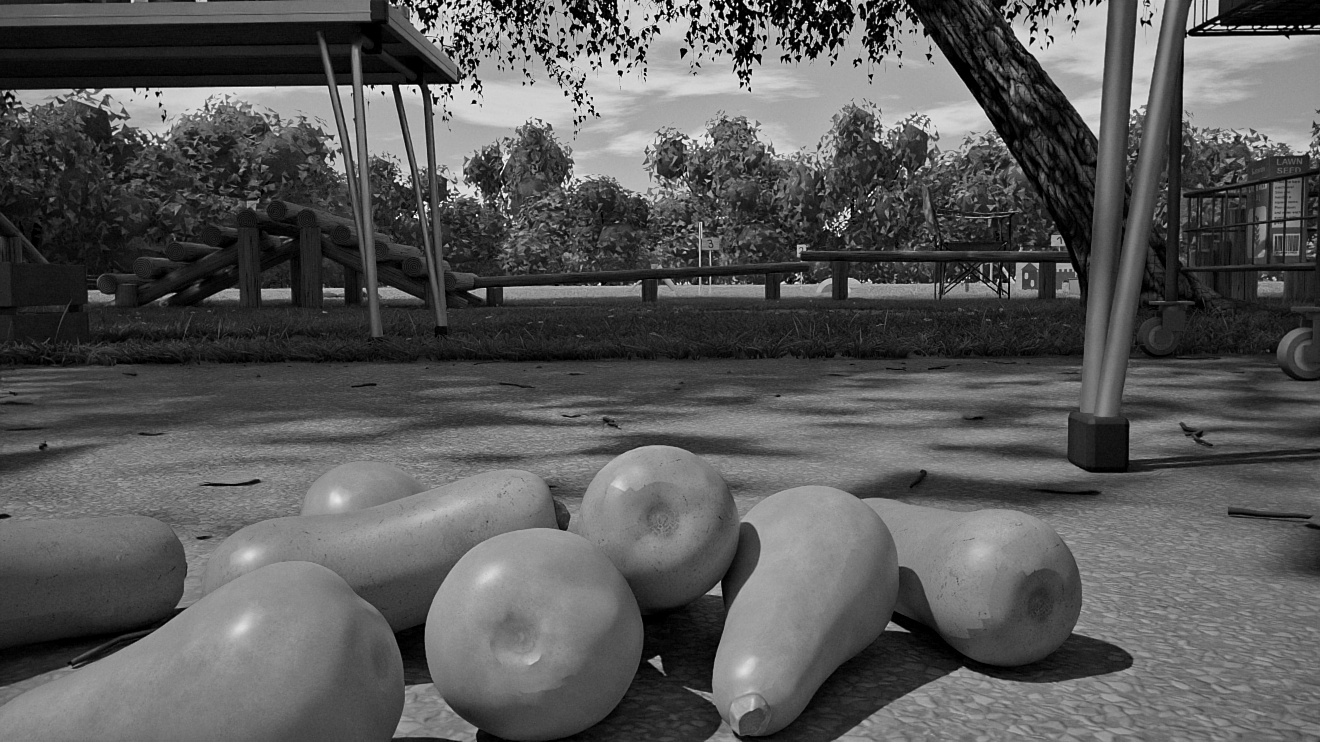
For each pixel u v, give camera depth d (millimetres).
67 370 1939
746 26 5924
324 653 284
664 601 383
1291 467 847
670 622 470
